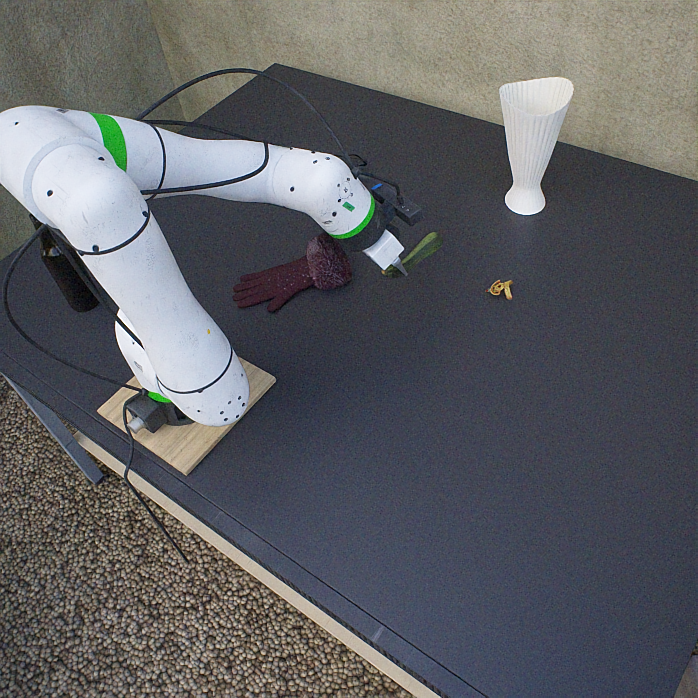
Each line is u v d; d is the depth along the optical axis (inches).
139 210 31.72
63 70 98.38
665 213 62.00
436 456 48.50
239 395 43.33
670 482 45.15
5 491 92.92
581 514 44.45
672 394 49.52
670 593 40.57
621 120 69.40
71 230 30.65
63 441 83.32
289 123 79.01
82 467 87.87
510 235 62.43
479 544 43.96
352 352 55.60
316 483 48.21
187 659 75.74
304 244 64.90
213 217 69.22
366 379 53.66
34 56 94.09
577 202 64.34
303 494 47.77
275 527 46.39
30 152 31.56
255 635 76.63
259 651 75.45
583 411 49.48
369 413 51.55
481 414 50.34
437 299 58.31
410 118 76.79
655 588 40.86
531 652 39.38
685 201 62.74
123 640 77.91
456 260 61.12
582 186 65.76
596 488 45.50
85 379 57.05
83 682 75.33
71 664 76.77
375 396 52.50
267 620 77.58
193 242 67.02
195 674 74.60
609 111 69.56
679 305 54.83
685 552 42.04
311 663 74.00
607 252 59.62
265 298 60.24
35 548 86.79
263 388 53.55
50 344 60.20
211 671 74.62
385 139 74.66
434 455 48.57
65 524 88.56
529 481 46.41
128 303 34.75
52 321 62.08
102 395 55.71
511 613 40.94
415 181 69.22
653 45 62.33
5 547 87.35
